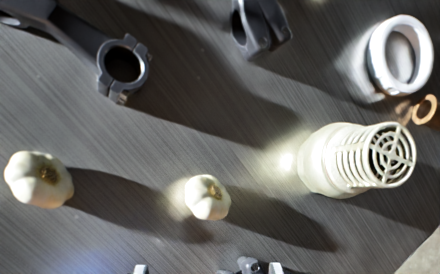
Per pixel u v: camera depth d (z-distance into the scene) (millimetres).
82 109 366
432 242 1757
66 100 359
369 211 533
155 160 402
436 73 543
